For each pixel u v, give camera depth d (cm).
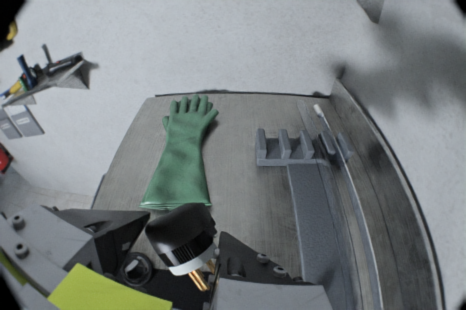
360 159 38.2
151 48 43.2
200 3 34.9
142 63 46.5
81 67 43.2
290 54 46.2
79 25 32.3
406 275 19.3
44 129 61.8
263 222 29.3
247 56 47.1
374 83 35.5
